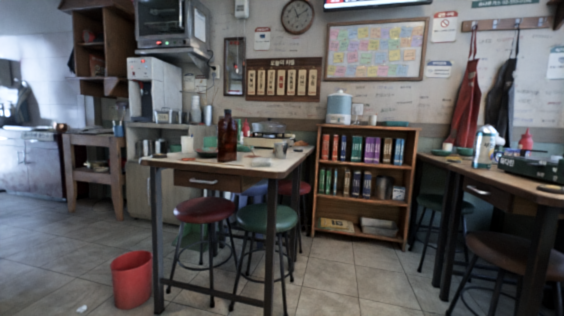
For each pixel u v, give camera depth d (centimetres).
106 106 243.3
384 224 183.9
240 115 208.1
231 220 193.9
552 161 79.3
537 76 154.1
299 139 197.6
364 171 179.3
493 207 163.4
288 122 197.1
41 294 113.4
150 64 182.1
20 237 165.0
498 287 84.5
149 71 183.0
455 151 170.6
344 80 181.7
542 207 66.2
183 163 88.2
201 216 106.9
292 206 134.1
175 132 223.6
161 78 192.2
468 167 107.2
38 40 249.7
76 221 193.9
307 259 152.8
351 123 184.8
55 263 137.6
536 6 150.2
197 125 185.7
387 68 174.1
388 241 182.2
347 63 180.7
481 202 170.2
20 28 254.0
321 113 190.8
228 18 200.7
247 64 199.8
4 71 259.2
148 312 105.5
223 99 210.4
